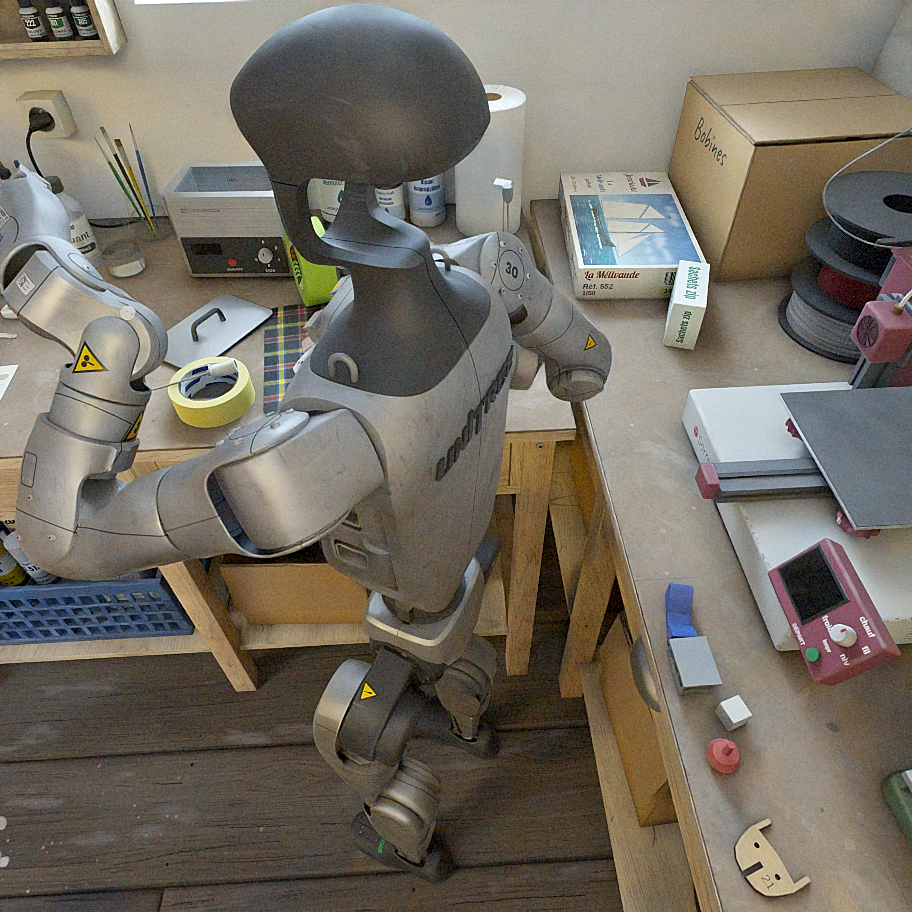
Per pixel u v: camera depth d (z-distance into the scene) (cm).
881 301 68.1
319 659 150.6
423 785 94.9
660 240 108.2
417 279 43.6
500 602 140.7
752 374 93.8
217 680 147.6
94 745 138.4
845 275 87.0
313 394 43.7
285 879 121.7
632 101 119.2
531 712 141.4
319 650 152.1
